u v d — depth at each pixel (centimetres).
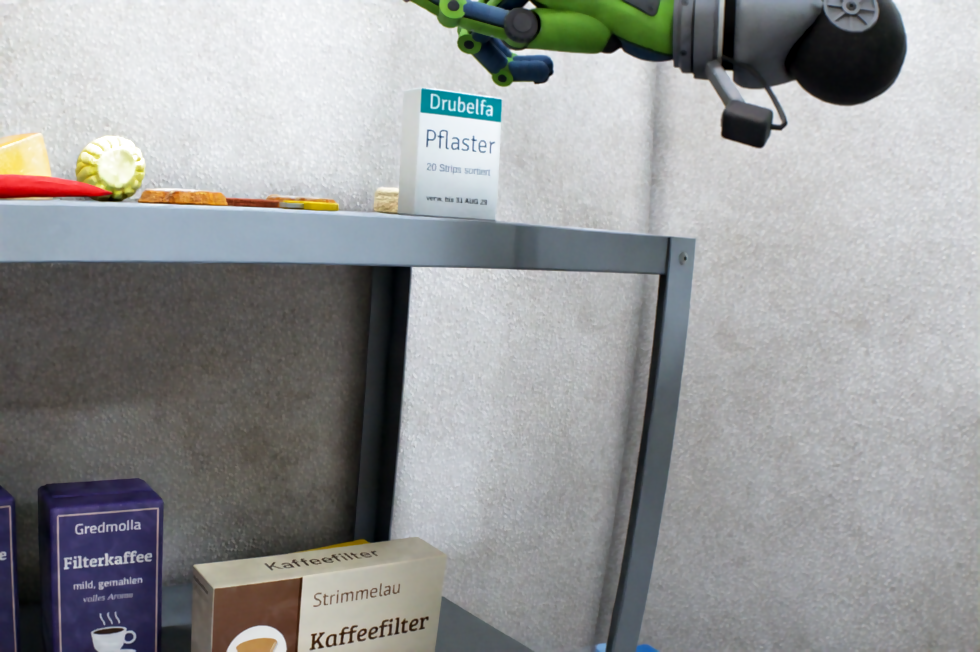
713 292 112.9
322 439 103.1
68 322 87.3
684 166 115.8
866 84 42.0
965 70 77.8
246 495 99.9
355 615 68.2
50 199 65.8
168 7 85.8
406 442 108.7
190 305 92.8
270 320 97.3
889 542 89.7
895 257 88.4
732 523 110.9
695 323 116.0
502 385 114.3
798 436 101.6
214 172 91.3
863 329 92.9
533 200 111.4
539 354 116.4
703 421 115.3
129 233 45.1
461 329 109.5
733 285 109.9
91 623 70.0
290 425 100.8
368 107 98.1
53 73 82.1
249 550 101.4
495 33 49.9
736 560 110.2
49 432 88.4
